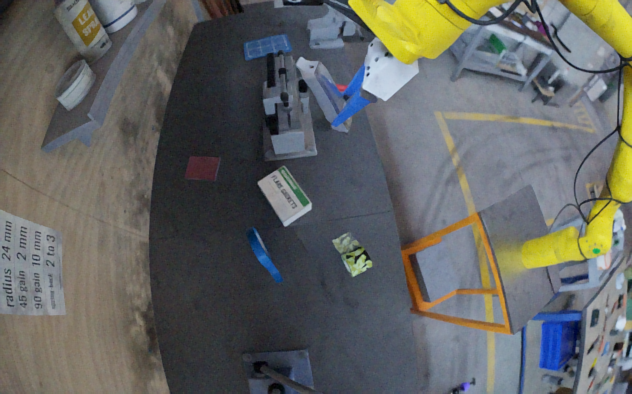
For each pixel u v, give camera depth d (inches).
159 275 21.57
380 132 69.36
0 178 4.36
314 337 20.44
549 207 63.48
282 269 22.52
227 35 34.06
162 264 21.99
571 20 42.12
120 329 14.02
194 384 17.80
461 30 6.70
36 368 3.50
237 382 18.39
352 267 20.68
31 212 7.20
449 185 64.61
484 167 67.22
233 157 26.19
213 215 23.99
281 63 17.44
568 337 35.49
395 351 19.95
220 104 28.68
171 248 22.63
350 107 12.47
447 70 81.61
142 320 17.73
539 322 42.79
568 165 70.94
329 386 18.68
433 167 66.28
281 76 16.96
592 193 65.30
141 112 22.31
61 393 4.38
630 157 5.32
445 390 45.06
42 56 6.23
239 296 21.48
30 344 4.03
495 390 43.04
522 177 66.90
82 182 12.95
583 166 71.98
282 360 19.14
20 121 5.72
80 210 12.49
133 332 15.66
